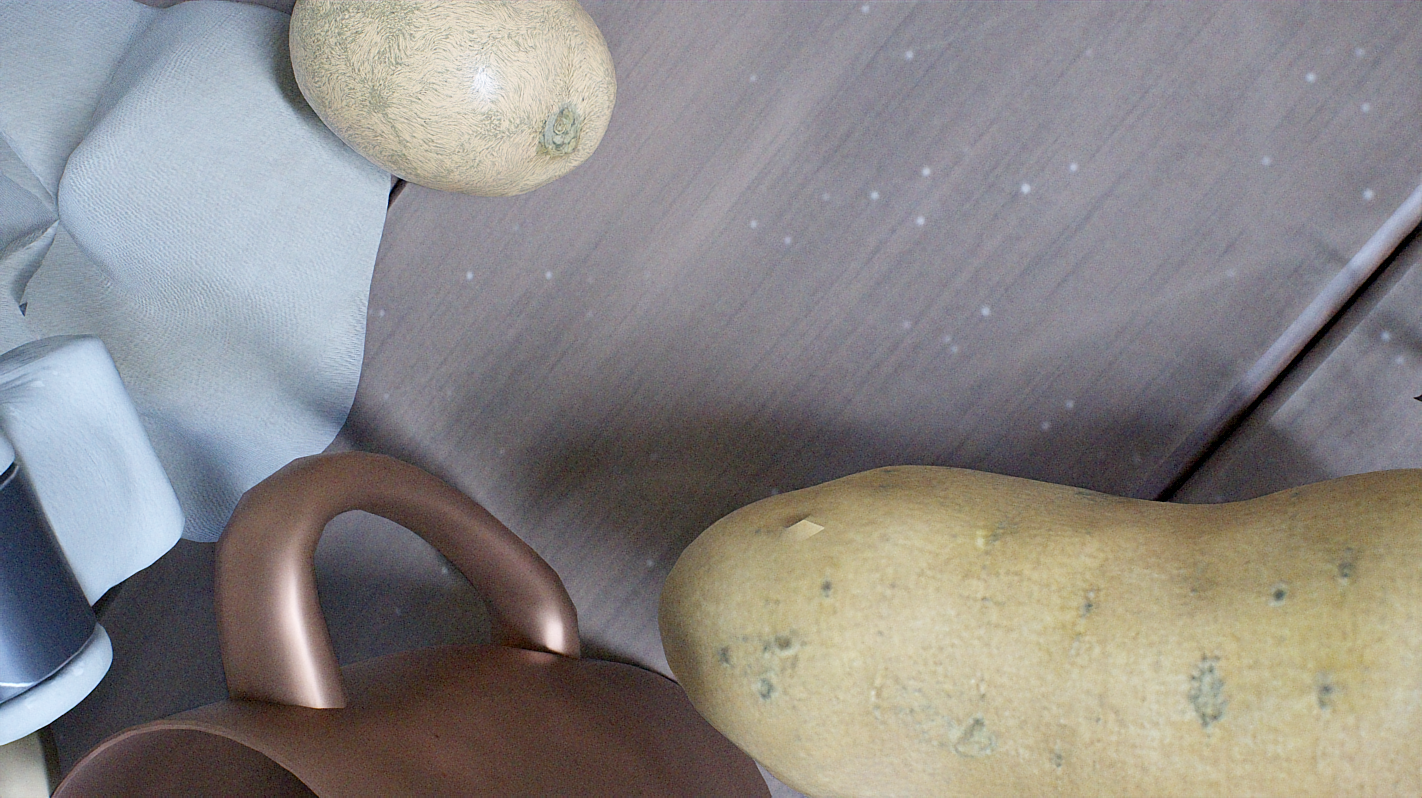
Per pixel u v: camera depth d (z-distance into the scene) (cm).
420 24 24.4
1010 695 17.2
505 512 29.2
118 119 28.3
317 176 29.7
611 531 28.2
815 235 26.5
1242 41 23.3
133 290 30.3
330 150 29.7
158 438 31.1
